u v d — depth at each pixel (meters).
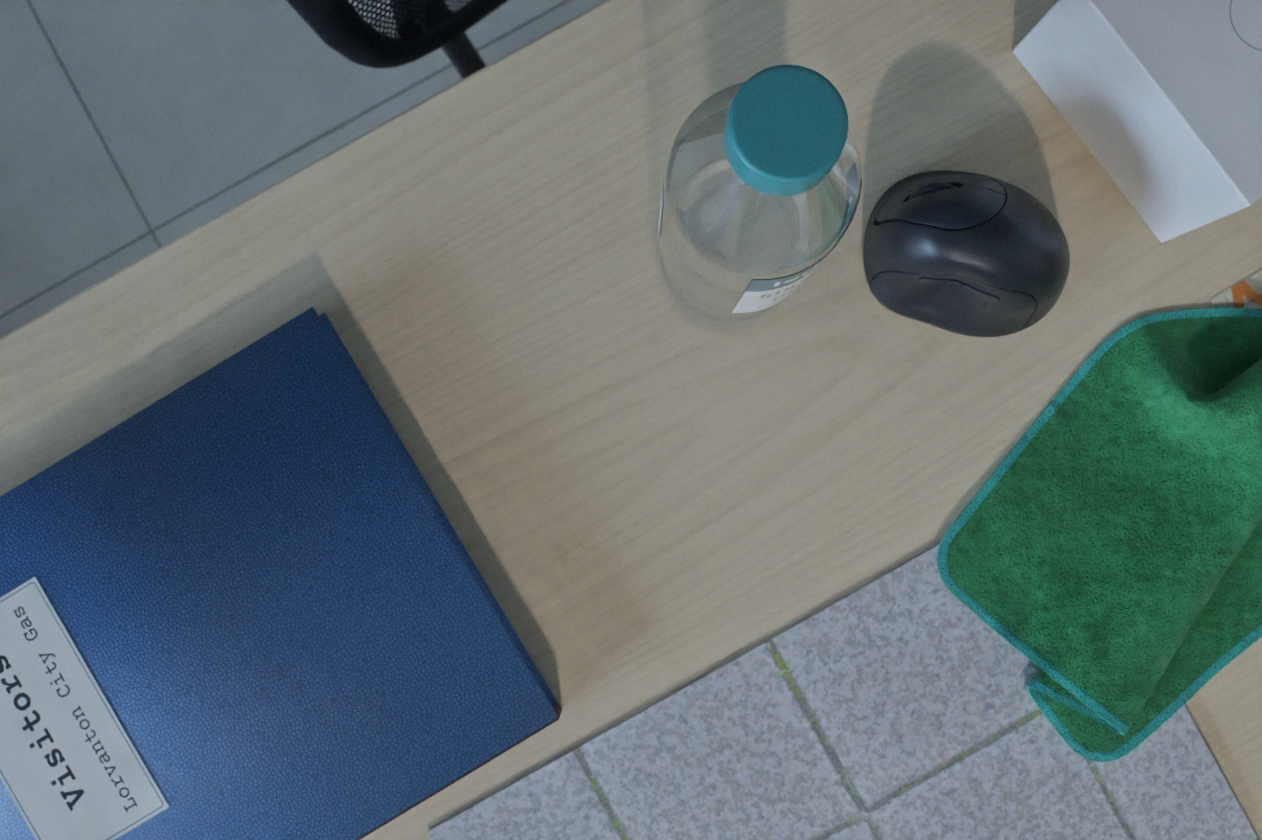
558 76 0.534
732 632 0.525
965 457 0.527
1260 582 0.522
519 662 0.503
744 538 0.526
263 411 0.508
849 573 0.526
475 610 0.504
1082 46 0.481
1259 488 0.507
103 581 0.505
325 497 0.506
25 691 0.503
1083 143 0.532
